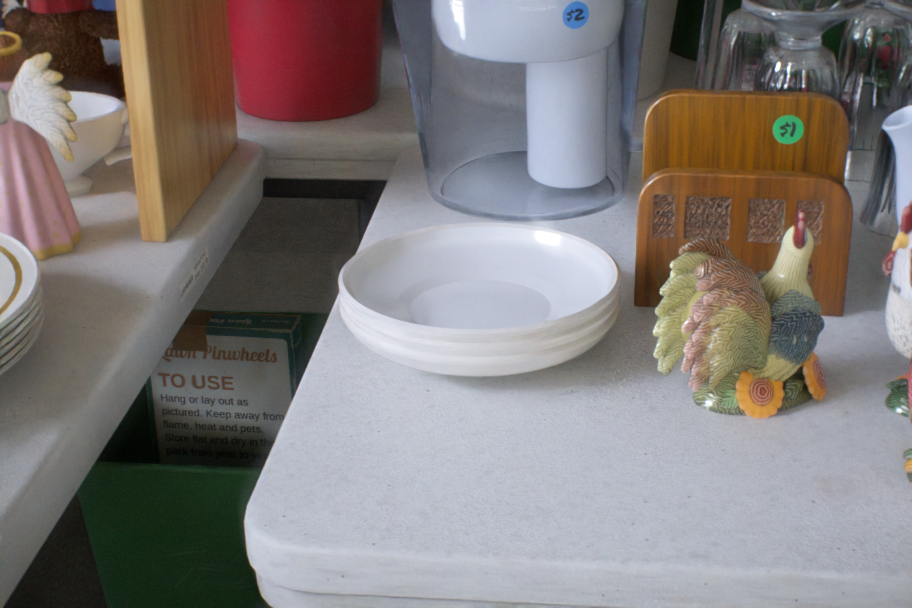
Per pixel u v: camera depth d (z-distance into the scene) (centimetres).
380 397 83.5
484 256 94.0
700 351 78.6
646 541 70.1
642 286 93.3
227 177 117.2
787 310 79.7
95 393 85.0
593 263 90.7
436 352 81.5
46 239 102.2
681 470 75.9
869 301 94.3
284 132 127.8
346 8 126.1
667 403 82.4
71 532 207.2
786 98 93.7
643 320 92.2
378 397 83.5
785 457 76.9
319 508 73.1
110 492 178.9
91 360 88.3
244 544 180.6
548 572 69.0
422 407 82.4
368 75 130.9
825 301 91.9
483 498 73.8
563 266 91.9
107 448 191.4
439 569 69.5
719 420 80.6
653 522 71.6
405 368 86.7
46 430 80.6
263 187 135.0
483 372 81.8
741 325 78.1
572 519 71.9
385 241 92.8
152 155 102.3
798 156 95.1
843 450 77.5
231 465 196.5
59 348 89.8
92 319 93.5
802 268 80.2
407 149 122.8
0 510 73.4
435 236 94.6
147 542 181.9
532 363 81.9
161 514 179.7
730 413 81.0
